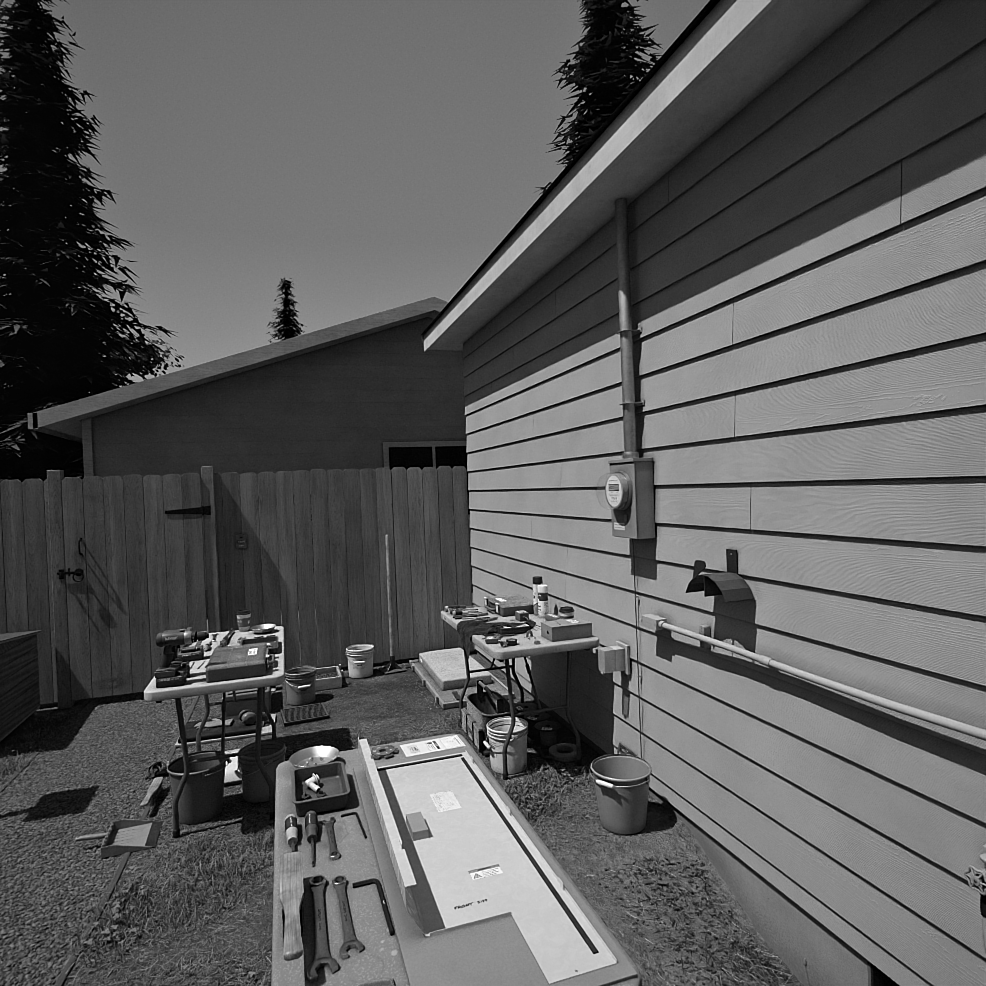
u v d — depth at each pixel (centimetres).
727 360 249.1
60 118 2161.7
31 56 2009.0
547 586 402.9
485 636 357.1
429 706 464.5
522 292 448.5
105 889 260.6
